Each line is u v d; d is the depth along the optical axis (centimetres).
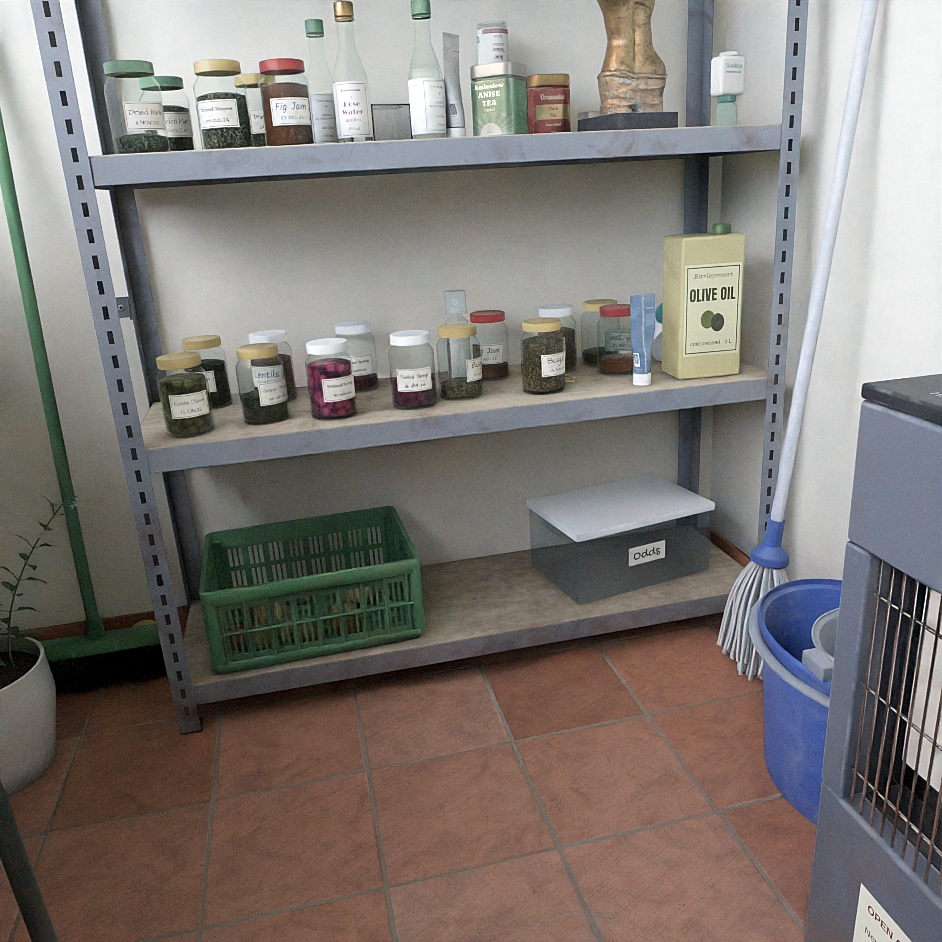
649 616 165.1
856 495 75.2
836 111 140.0
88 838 125.6
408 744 143.4
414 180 164.4
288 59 126.8
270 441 136.4
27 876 84.7
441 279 171.8
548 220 173.1
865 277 138.5
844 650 80.0
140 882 116.8
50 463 165.0
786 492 146.8
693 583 172.9
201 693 147.6
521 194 170.2
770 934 103.1
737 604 153.8
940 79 117.3
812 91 145.4
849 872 83.6
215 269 160.9
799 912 105.9
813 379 156.3
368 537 185.9
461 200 167.7
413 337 142.3
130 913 111.7
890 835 78.8
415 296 171.6
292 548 182.5
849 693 80.0
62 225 152.3
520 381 162.7
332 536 177.0
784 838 118.0
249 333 166.2
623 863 115.5
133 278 156.3
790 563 172.1
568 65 164.4
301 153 123.9
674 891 110.3
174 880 116.9
